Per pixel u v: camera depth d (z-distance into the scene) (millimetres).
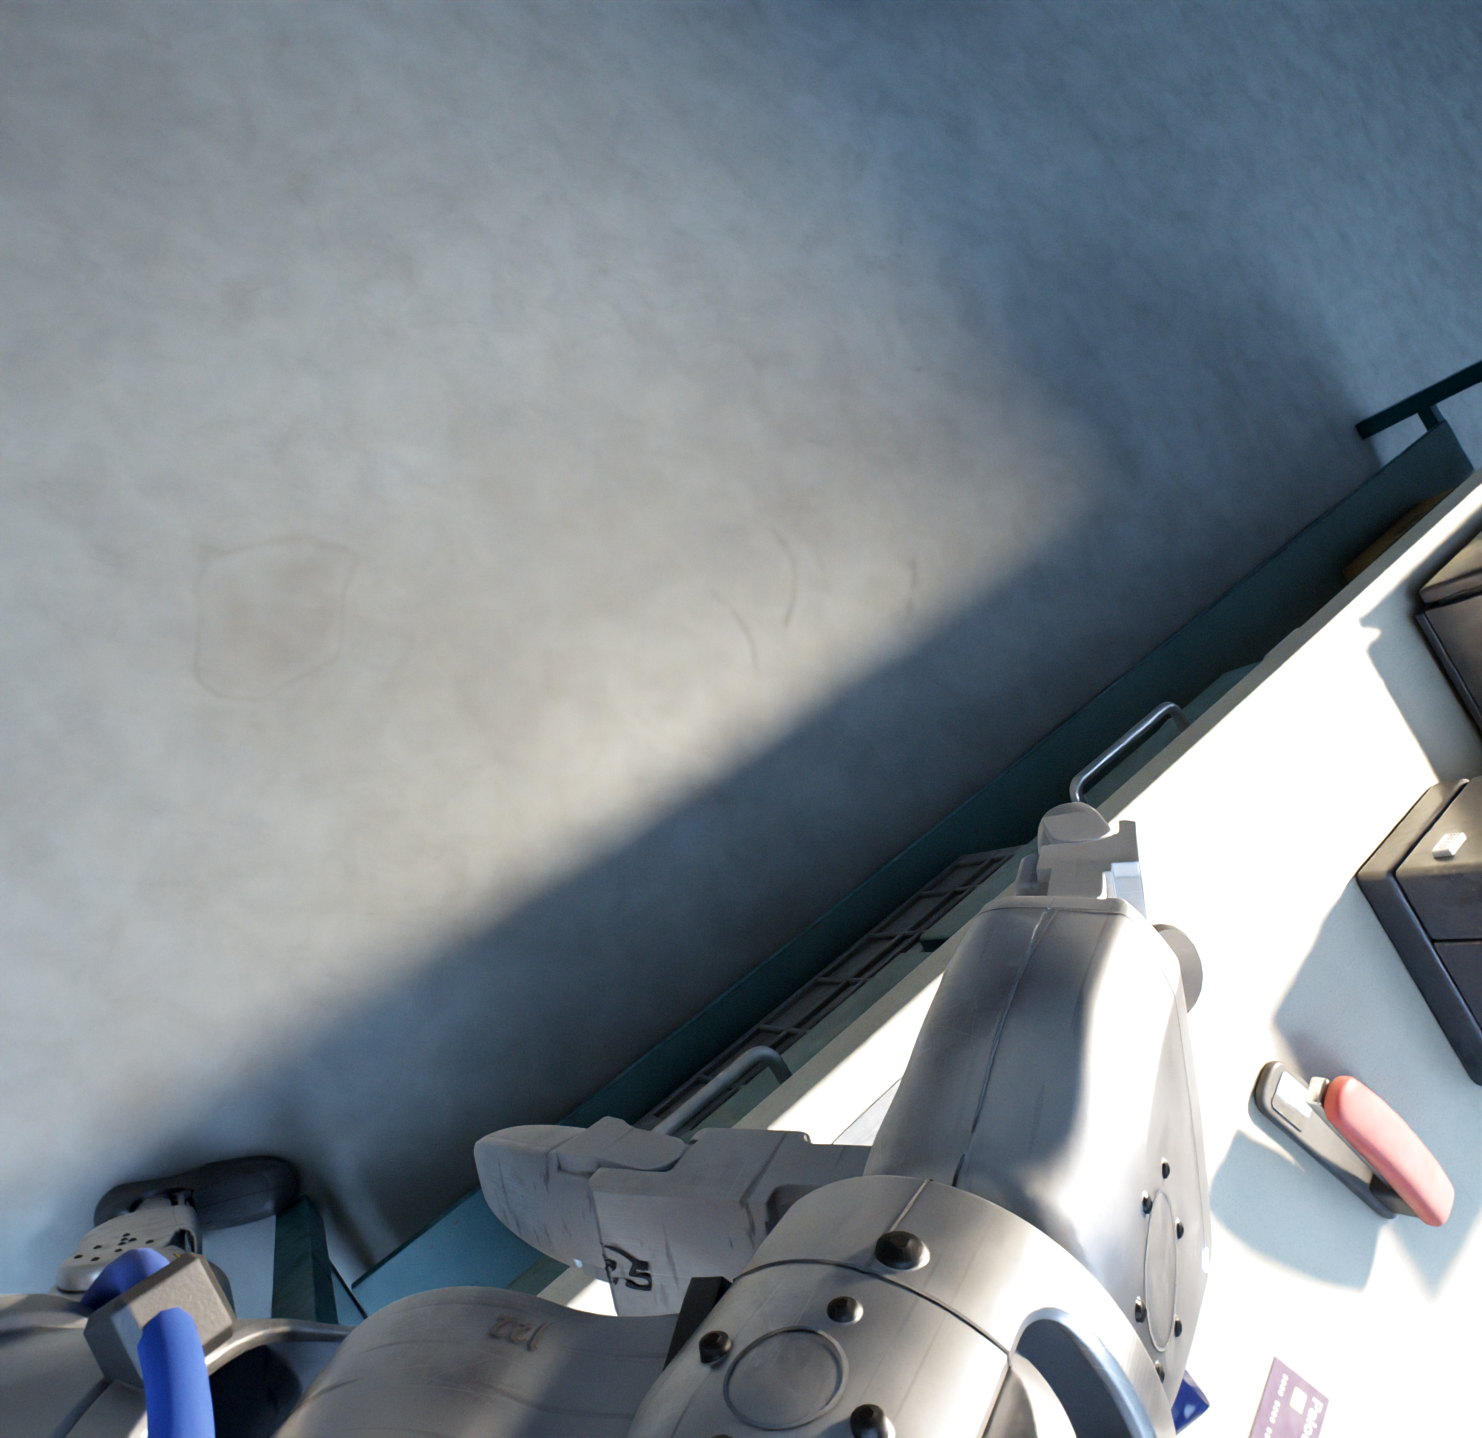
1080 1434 133
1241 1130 654
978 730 1760
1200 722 752
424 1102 1284
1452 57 3000
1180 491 2102
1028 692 1823
